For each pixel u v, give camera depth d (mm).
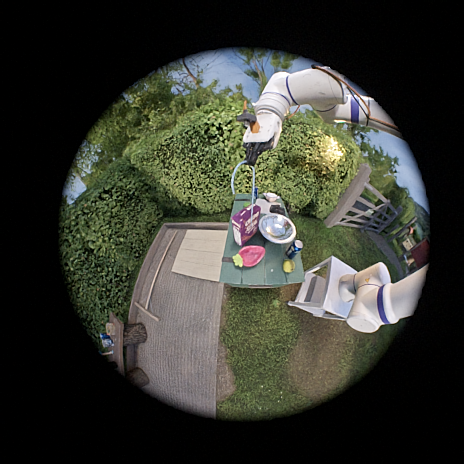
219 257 1077
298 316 660
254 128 147
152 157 695
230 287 899
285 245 565
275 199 798
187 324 605
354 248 1071
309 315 642
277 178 1036
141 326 389
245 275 463
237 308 765
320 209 1283
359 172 500
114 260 525
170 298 752
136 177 724
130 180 636
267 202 834
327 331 461
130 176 623
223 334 579
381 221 858
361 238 1197
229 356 430
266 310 743
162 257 1017
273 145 176
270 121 125
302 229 1361
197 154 736
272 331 598
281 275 455
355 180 607
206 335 560
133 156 487
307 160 750
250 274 466
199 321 648
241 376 265
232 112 434
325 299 329
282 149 777
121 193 600
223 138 630
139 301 613
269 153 772
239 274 467
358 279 237
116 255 531
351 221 1540
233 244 577
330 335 415
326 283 403
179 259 1042
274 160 830
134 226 924
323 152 559
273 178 1040
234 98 976
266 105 95
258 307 756
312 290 580
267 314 716
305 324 589
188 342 474
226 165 927
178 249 1161
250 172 983
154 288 783
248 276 460
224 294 851
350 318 136
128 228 754
